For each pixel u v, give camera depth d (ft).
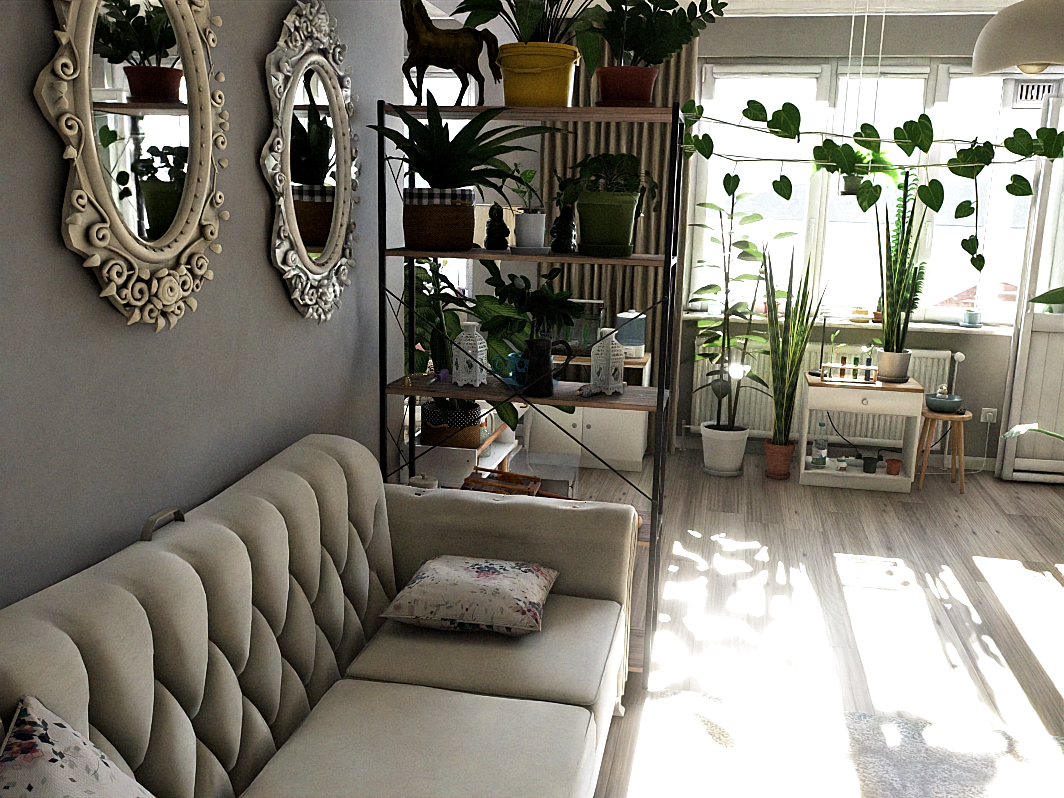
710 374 18.835
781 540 15.028
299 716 7.227
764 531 15.419
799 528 15.605
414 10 9.798
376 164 10.478
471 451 11.544
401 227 11.398
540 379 9.847
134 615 5.447
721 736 9.415
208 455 7.430
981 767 9.008
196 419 7.226
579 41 10.735
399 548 9.600
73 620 5.129
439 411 11.871
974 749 9.305
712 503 16.778
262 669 6.764
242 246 7.733
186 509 7.172
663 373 9.632
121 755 5.391
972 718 9.933
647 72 9.442
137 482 6.543
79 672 4.943
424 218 9.927
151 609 5.667
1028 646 11.605
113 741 5.314
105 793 4.443
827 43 18.449
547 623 8.501
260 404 8.212
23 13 5.231
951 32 17.997
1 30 5.085
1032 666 11.099
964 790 8.646
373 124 10.317
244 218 7.735
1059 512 16.787
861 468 18.047
